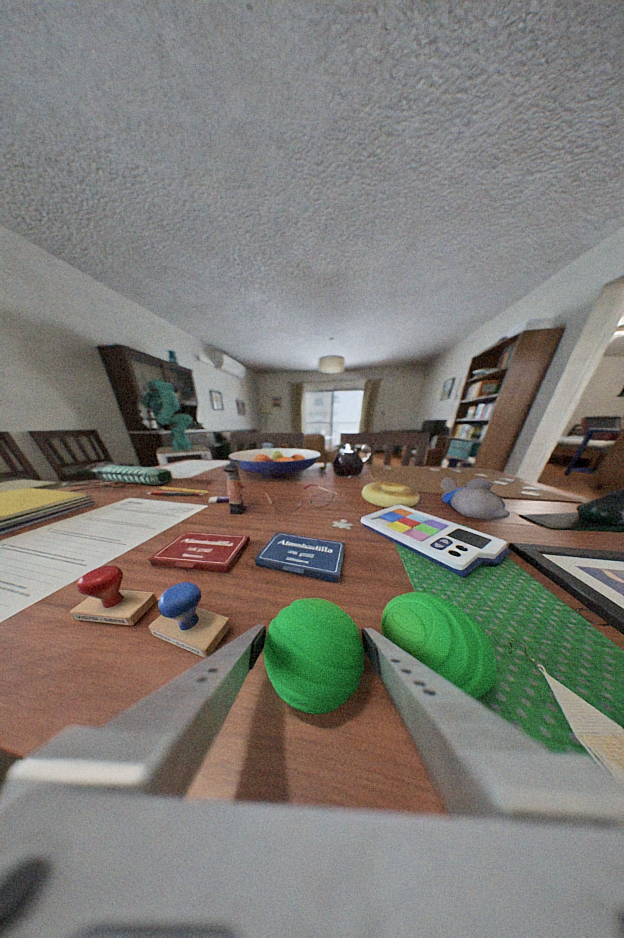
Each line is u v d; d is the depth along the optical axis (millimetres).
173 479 633
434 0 616
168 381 2296
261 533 319
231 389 4085
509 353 1838
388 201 1174
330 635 119
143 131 890
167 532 323
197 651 145
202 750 63
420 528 300
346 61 720
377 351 3612
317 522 354
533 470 1950
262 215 1251
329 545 268
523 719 117
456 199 1164
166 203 1181
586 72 744
